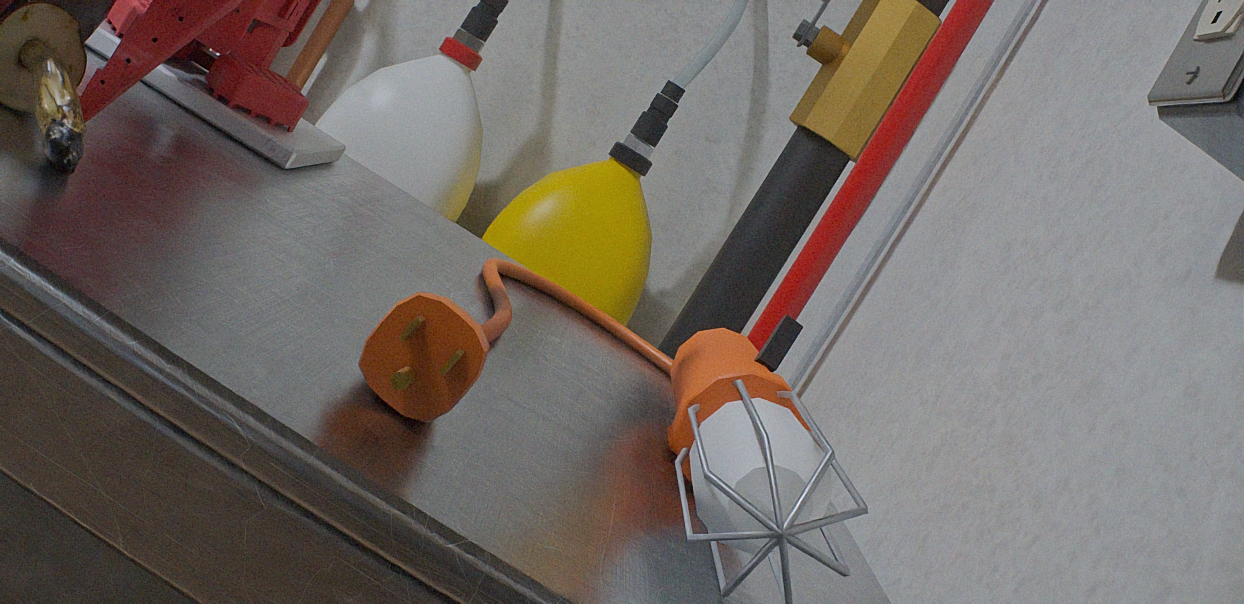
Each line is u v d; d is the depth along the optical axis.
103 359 0.305
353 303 0.474
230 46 0.637
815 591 0.478
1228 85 0.404
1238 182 0.493
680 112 1.520
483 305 0.631
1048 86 0.836
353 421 0.347
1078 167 0.691
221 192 0.514
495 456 0.398
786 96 1.518
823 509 0.436
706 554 0.437
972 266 0.775
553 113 1.520
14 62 0.425
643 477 0.490
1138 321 0.514
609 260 1.364
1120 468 0.459
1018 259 0.702
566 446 0.464
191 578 0.310
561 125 1.522
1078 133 0.723
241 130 0.648
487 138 1.523
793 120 1.165
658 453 0.548
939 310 0.788
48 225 0.340
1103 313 0.552
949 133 1.017
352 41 1.512
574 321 0.760
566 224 1.361
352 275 0.518
